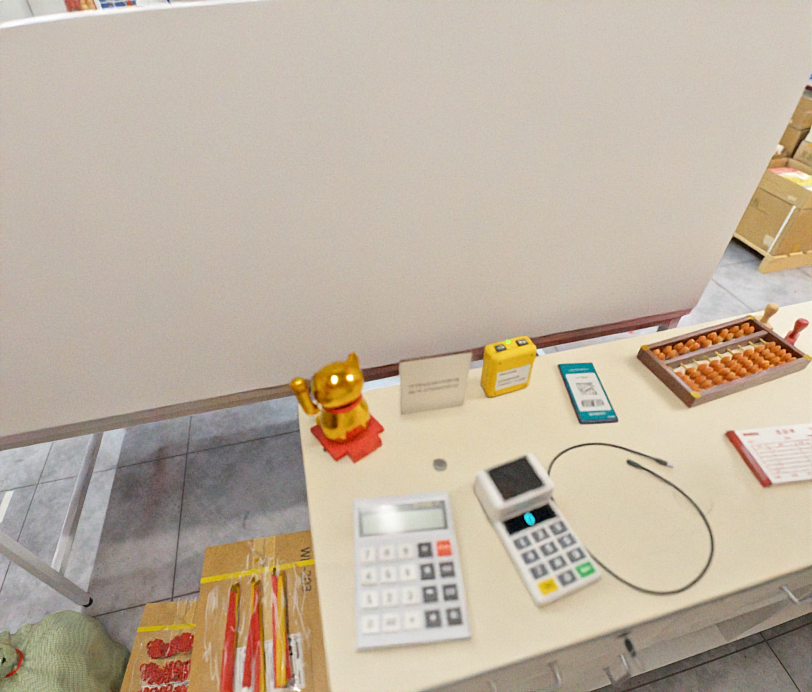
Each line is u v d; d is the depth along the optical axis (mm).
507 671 641
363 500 716
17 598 1525
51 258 705
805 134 2696
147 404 950
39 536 1687
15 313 750
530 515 705
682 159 851
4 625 1462
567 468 791
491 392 897
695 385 885
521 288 975
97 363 854
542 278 970
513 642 602
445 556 669
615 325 1138
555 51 673
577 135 771
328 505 755
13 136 587
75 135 604
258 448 1954
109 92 582
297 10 571
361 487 777
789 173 2669
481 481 712
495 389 892
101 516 1742
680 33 695
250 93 620
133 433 2029
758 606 1051
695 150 844
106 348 837
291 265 812
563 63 687
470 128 722
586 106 741
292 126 661
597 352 998
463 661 588
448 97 683
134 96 591
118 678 1217
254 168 688
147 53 564
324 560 689
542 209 855
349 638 611
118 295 773
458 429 859
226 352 908
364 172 731
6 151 597
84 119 595
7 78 545
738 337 1000
